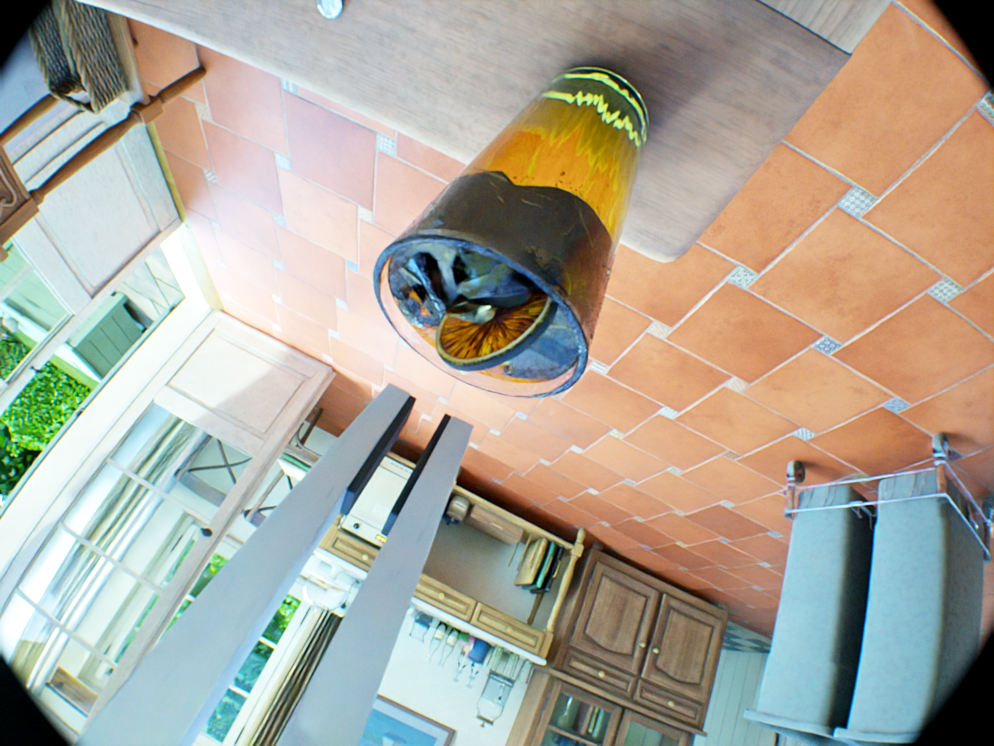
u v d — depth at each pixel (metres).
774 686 1.273
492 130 0.294
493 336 0.163
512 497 3.298
